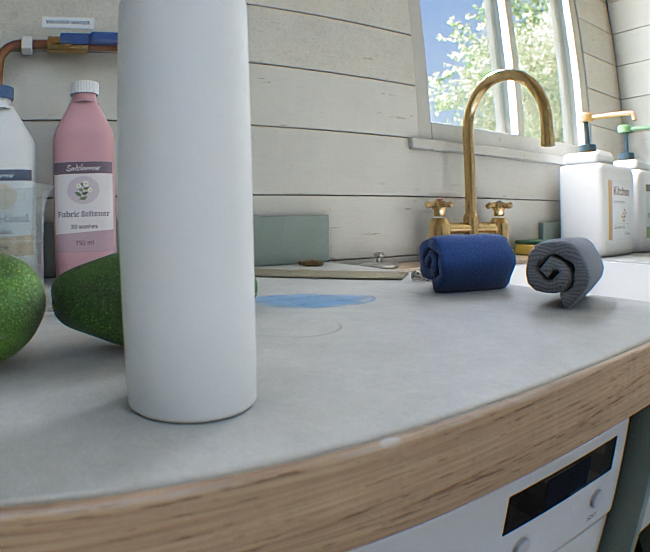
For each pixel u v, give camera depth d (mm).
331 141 856
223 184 170
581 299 371
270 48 806
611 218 952
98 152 593
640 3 1113
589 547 334
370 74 881
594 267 335
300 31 825
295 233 818
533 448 180
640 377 217
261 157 809
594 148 983
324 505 141
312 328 326
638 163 1029
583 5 1166
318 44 839
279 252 810
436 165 947
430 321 329
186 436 161
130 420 174
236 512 131
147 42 164
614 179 955
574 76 1165
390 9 895
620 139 1242
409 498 154
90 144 589
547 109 719
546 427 182
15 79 664
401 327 315
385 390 198
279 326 336
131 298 175
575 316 308
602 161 954
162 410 171
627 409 214
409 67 915
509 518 271
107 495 123
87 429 165
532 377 195
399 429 159
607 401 203
